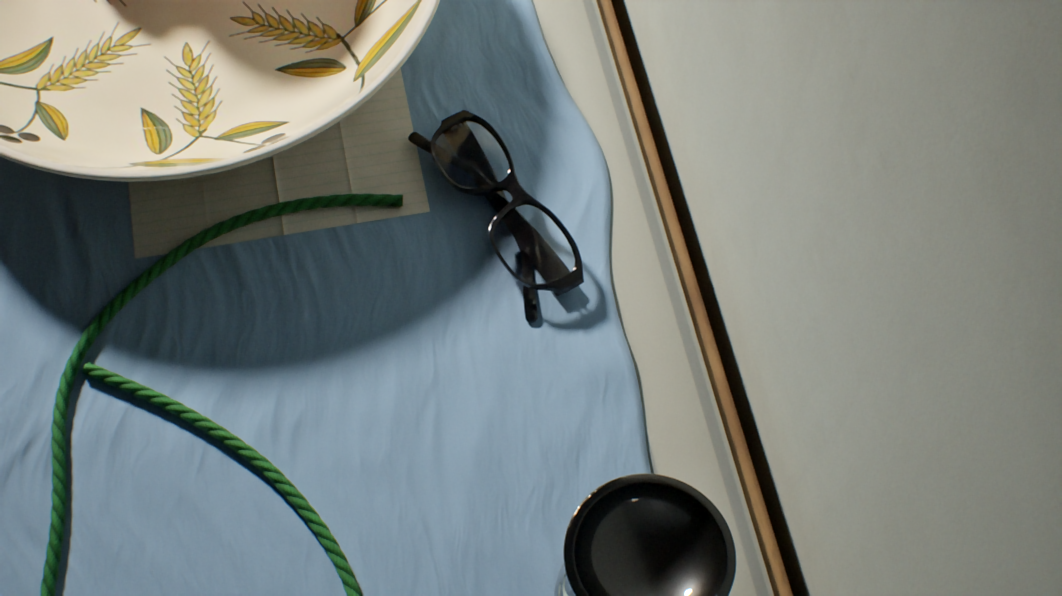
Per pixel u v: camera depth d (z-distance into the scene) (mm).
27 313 768
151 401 737
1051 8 395
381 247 792
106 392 746
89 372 744
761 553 724
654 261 796
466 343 764
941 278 500
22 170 813
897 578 598
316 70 829
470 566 703
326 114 774
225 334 763
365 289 779
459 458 731
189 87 825
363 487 722
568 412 744
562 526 714
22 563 700
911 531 572
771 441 755
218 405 743
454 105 841
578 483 725
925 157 496
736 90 709
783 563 773
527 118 837
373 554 705
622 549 626
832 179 593
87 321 766
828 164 595
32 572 698
